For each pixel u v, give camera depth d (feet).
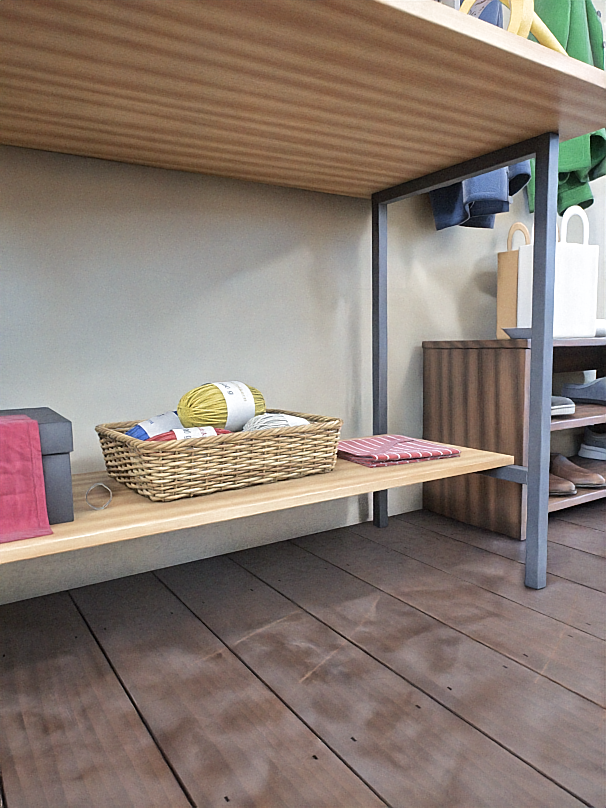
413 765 1.902
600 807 1.717
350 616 2.941
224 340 3.792
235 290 3.805
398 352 4.607
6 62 2.136
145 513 2.350
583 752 1.946
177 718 2.164
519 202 5.234
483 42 2.057
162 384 3.593
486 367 4.138
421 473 2.980
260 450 2.710
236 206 3.760
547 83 2.395
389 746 1.994
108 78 2.278
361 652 2.601
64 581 3.317
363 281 4.363
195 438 2.500
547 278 3.033
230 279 3.780
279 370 4.034
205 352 3.728
